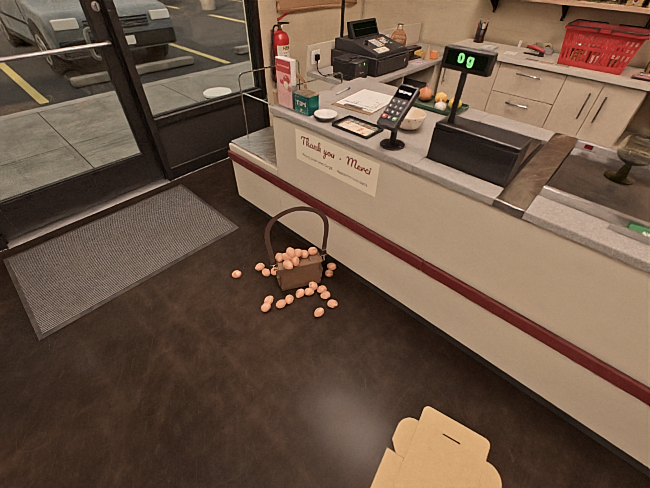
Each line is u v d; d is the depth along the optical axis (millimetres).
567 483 1162
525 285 1099
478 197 1046
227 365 1472
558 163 1192
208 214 2289
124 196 2433
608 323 968
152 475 1157
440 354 1534
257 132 2144
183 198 2428
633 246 856
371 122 1438
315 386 1410
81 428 1264
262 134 2123
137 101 2192
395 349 1549
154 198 2421
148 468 1172
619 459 1220
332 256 1861
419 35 3010
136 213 2281
